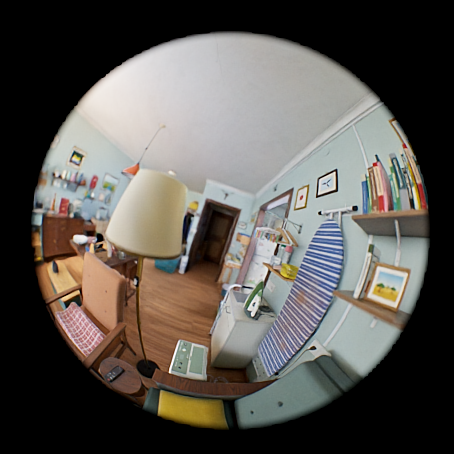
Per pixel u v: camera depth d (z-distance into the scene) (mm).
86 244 724
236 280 2468
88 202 1356
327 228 561
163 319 1209
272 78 352
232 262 2469
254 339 718
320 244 589
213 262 4998
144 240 295
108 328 367
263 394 159
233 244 3213
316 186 857
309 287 559
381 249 236
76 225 936
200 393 187
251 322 708
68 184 623
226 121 1019
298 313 544
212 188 3156
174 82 439
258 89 509
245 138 1248
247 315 759
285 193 1453
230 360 704
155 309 1321
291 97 481
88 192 1275
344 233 501
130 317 914
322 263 530
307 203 956
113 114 598
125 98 414
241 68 309
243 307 865
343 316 306
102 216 1943
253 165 1835
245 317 741
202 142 1527
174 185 365
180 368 356
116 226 262
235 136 1257
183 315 1472
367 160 309
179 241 432
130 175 1198
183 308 1639
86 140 599
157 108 788
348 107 240
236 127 1088
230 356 703
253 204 3262
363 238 360
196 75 392
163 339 879
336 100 262
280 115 733
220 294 2557
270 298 1052
